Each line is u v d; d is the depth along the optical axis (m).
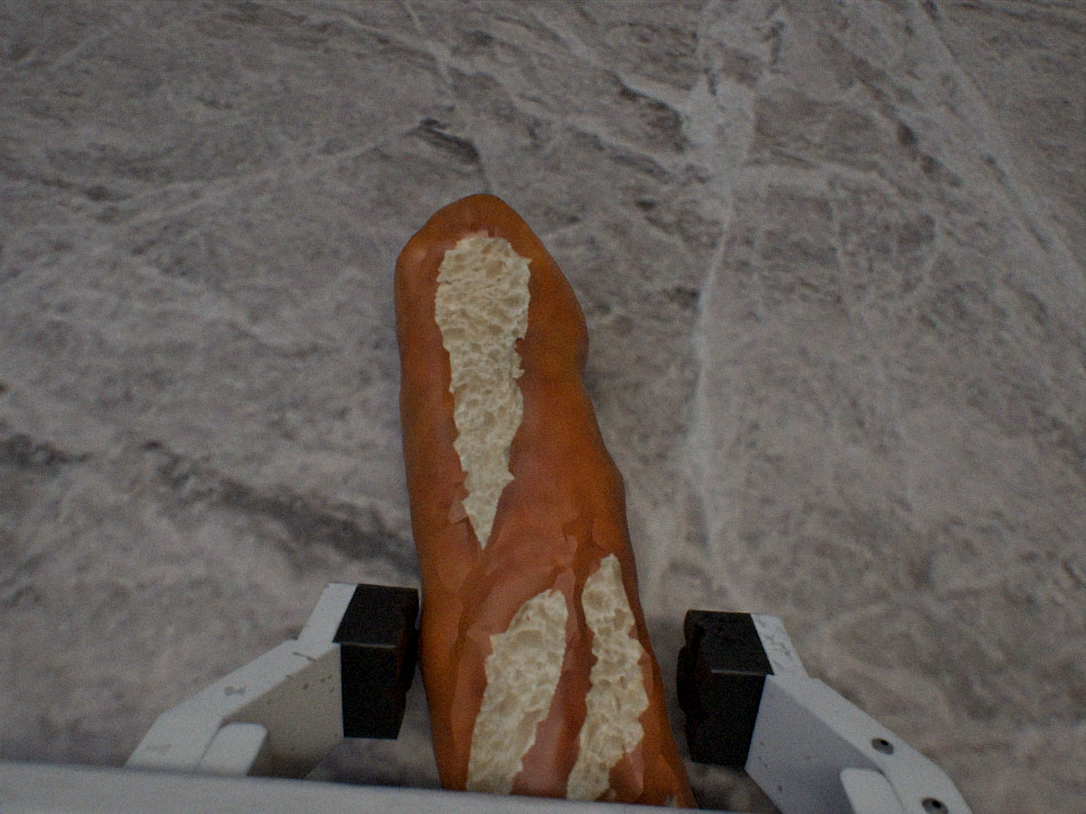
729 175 0.183
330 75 0.186
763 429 0.155
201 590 0.132
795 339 0.165
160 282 0.157
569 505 0.117
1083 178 0.192
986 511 0.151
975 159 0.192
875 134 0.193
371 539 0.139
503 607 0.110
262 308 0.157
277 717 0.095
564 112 0.187
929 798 0.083
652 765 0.103
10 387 0.145
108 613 0.129
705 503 0.147
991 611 0.142
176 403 0.147
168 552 0.135
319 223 0.167
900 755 0.089
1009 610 0.143
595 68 0.194
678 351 0.161
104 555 0.133
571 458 0.121
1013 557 0.147
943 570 0.145
